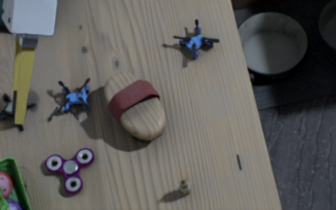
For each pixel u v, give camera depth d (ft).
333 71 6.339
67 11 4.363
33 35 3.095
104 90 3.970
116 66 4.162
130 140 3.950
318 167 5.984
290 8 6.664
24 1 3.045
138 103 3.900
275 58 6.423
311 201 5.866
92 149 3.950
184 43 4.135
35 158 3.961
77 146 3.967
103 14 4.327
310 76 6.341
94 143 3.964
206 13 4.257
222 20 4.225
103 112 4.042
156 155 3.896
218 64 4.101
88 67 4.178
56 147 3.977
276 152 6.080
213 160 3.851
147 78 4.108
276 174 5.995
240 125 3.924
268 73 6.146
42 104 4.103
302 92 6.281
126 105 3.810
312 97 6.251
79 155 3.905
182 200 3.771
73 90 4.122
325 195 5.876
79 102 4.029
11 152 3.991
